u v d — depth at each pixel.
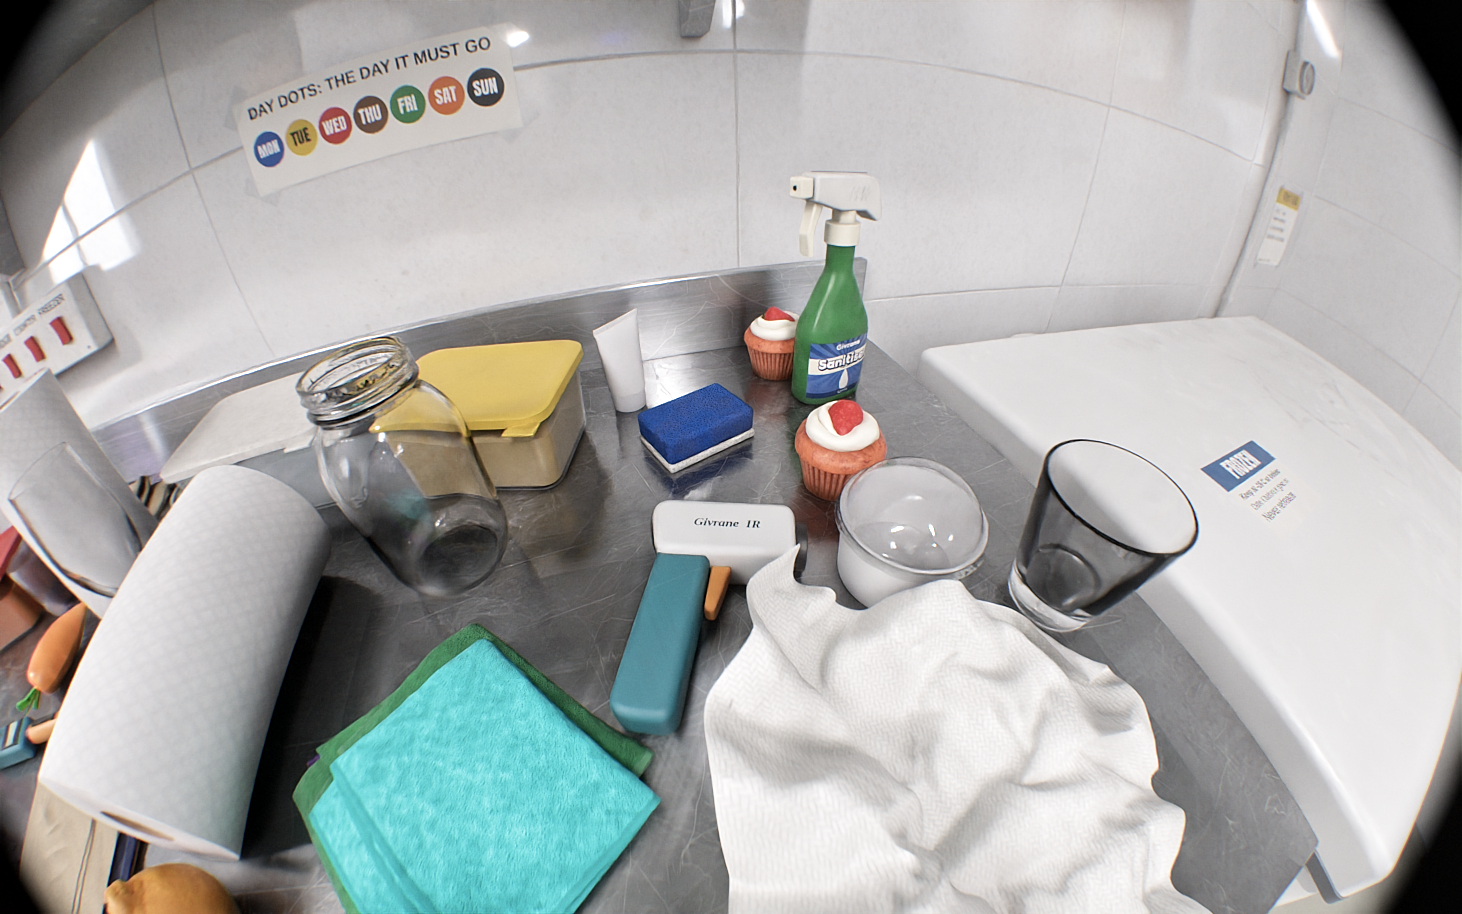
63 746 0.087
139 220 0.296
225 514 0.223
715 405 0.425
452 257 0.454
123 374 0.377
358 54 0.304
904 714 0.231
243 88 0.276
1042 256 0.638
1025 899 0.146
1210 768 0.176
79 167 0.222
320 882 0.161
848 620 0.271
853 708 0.236
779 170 0.484
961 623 0.225
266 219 0.362
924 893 0.121
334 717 0.236
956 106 0.470
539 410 0.334
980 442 0.420
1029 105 0.480
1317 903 0.372
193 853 0.145
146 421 0.409
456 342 0.495
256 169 0.327
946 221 0.568
